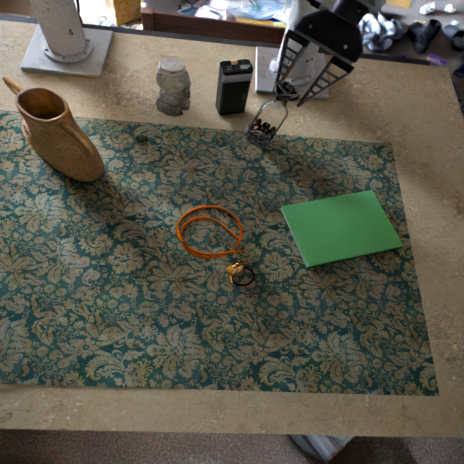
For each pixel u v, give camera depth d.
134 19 2.443
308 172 0.973
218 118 1.024
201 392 0.715
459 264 0.898
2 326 0.730
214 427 0.691
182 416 0.693
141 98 1.027
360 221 0.910
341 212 0.916
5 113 0.957
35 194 0.864
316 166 0.984
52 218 0.841
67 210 0.854
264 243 0.868
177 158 0.950
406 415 0.734
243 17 1.967
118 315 0.762
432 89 1.167
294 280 0.835
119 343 0.738
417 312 0.831
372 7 0.579
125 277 0.798
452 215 0.960
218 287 0.810
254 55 1.152
